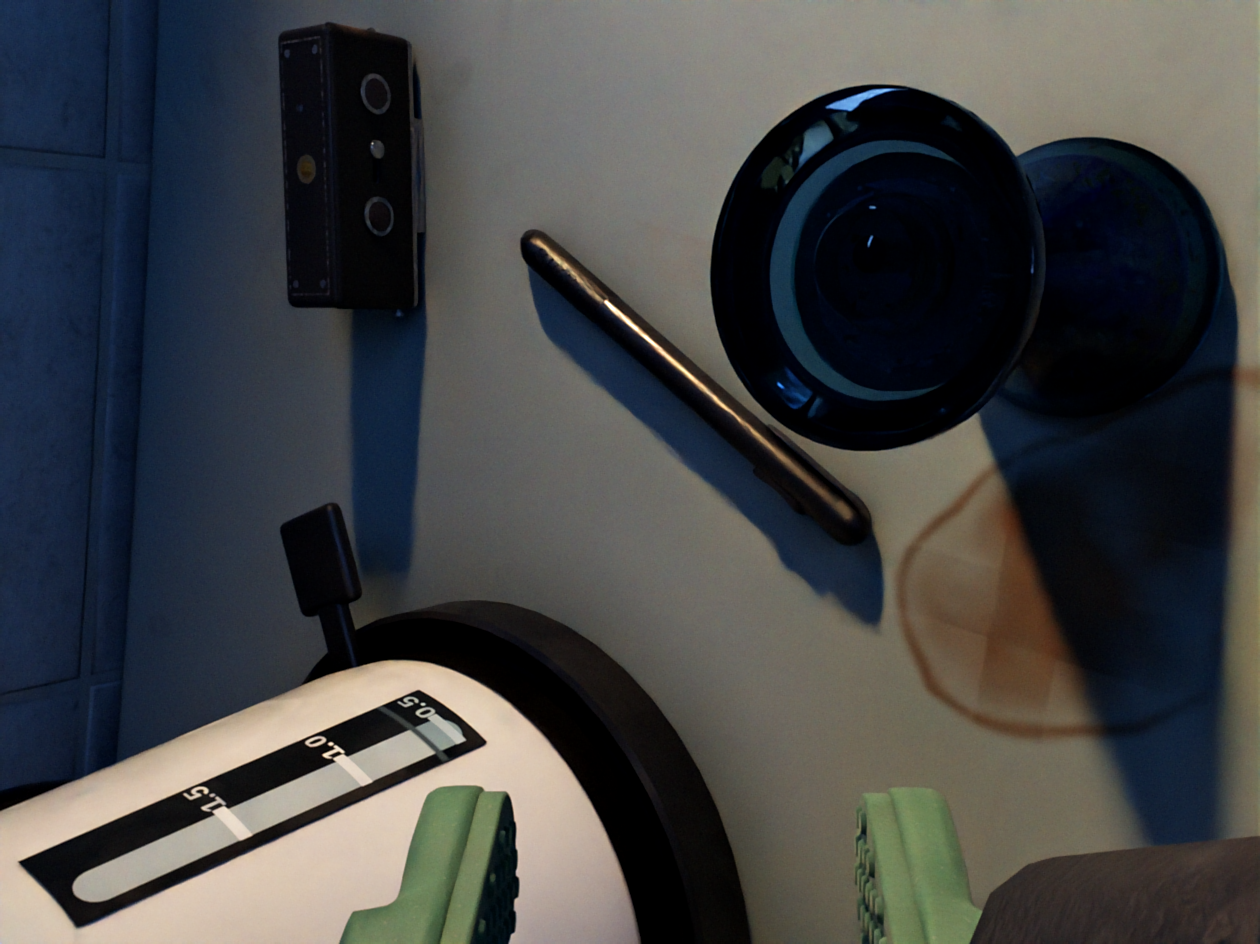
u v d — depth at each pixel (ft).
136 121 1.764
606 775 1.257
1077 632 1.059
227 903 1.001
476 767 1.188
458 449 1.440
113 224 1.776
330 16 1.499
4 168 1.652
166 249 1.706
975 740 1.120
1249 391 0.976
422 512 1.479
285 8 1.540
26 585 1.788
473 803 0.580
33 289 1.708
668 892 1.258
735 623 1.250
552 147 1.331
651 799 1.227
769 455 1.175
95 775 1.135
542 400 1.365
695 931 1.210
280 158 1.567
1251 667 0.991
